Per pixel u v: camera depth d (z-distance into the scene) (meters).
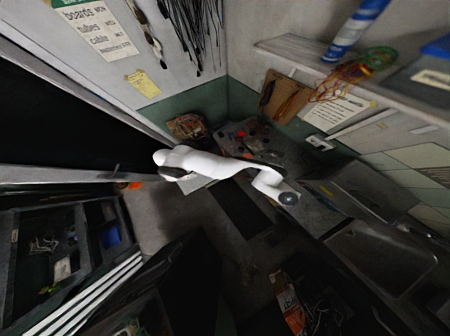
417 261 0.642
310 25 0.448
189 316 0.632
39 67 0.524
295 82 0.630
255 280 1.206
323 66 0.384
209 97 1.247
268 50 0.461
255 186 0.437
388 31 0.335
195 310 0.678
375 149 0.566
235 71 0.971
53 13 0.449
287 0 0.449
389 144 0.511
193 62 0.855
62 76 0.597
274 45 0.475
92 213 1.470
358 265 0.753
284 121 0.907
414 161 0.483
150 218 1.562
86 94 0.692
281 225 1.400
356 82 0.337
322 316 0.803
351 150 0.662
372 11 0.264
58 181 0.539
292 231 1.365
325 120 0.658
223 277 1.237
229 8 0.646
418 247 0.659
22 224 1.056
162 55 0.729
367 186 0.534
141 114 1.030
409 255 0.679
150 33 0.620
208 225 1.467
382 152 0.550
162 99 1.000
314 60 0.404
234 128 1.137
